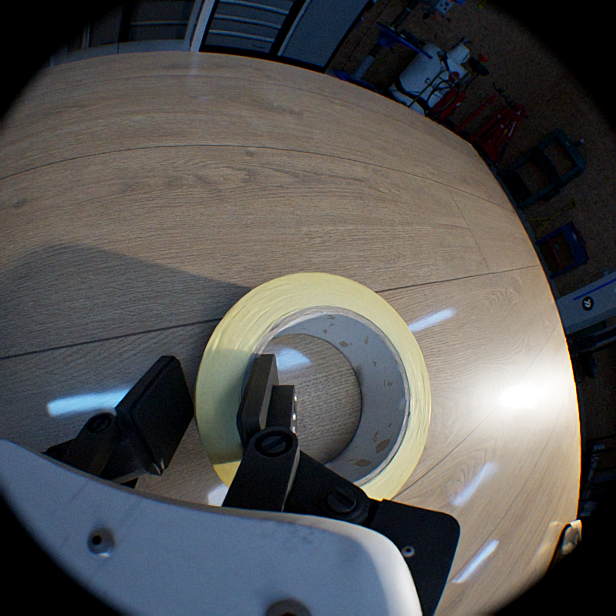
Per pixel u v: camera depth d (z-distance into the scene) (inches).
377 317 5.24
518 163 135.83
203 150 6.75
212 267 5.75
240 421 2.66
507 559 6.36
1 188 3.49
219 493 4.20
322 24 57.32
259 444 2.43
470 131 149.83
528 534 7.49
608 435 91.39
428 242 9.70
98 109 5.59
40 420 3.06
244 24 51.64
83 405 3.66
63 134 4.80
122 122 5.86
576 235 107.86
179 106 7.01
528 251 17.55
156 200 5.65
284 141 8.31
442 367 7.76
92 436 2.17
